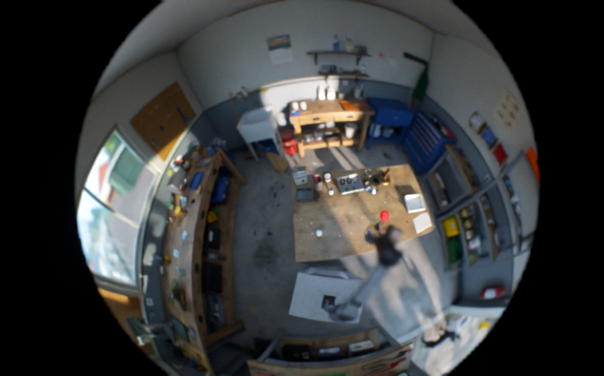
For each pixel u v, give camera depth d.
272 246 1.629
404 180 1.037
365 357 0.357
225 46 0.893
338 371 0.264
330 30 0.910
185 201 1.048
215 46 0.832
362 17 0.655
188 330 0.341
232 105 1.759
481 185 0.703
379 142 2.389
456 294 0.680
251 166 2.380
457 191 1.204
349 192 1.022
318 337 0.827
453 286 0.798
